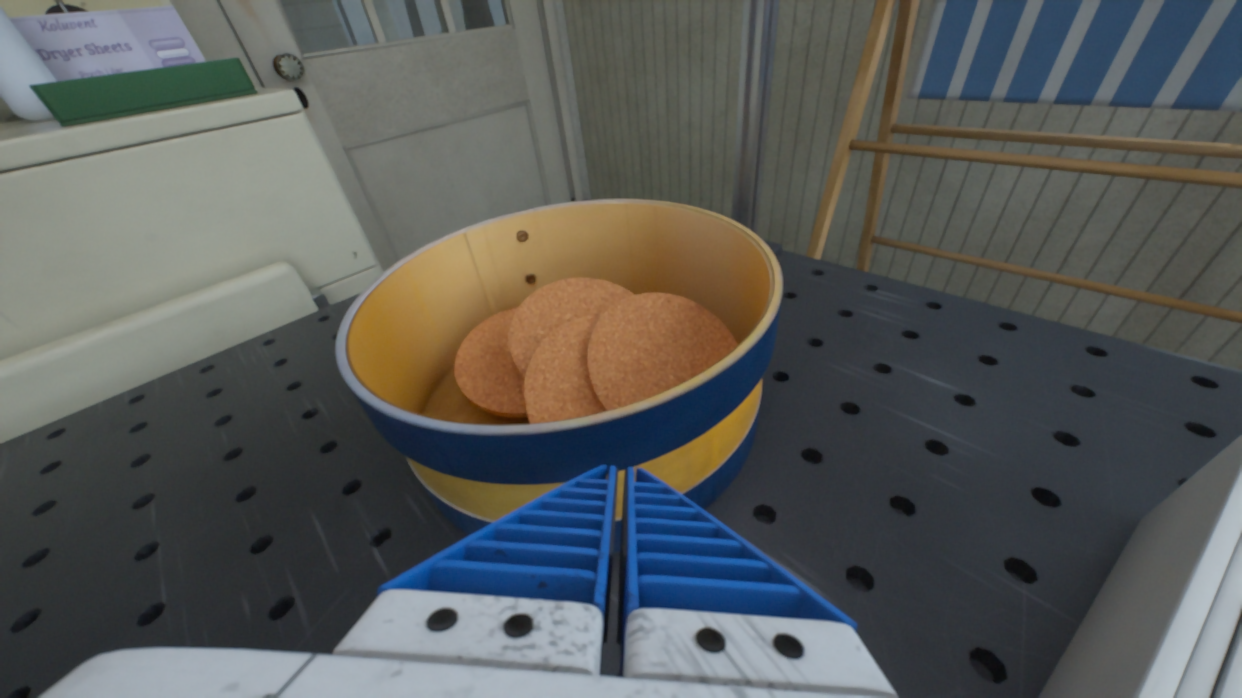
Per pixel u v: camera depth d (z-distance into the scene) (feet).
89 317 1.494
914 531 0.729
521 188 5.217
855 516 0.760
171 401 1.230
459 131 4.475
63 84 1.351
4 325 1.374
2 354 1.394
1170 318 2.611
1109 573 0.651
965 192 2.999
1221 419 0.834
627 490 0.409
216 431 1.110
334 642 0.689
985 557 0.686
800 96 3.426
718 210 4.510
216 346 1.679
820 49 3.176
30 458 1.104
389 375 0.905
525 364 0.891
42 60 1.795
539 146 5.130
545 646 0.203
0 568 0.860
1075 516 0.721
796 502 0.792
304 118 1.687
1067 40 1.655
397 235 4.446
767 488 0.821
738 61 3.624
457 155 4.553
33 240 1.350
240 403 1.190
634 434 0.568
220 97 1.601
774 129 3.696
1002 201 2.885
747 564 0.286
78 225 1.400
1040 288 2.973
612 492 0.395
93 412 1.228
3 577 0.843
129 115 1.467
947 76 1.937
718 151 4.171
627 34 4.229
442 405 1.050
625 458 0.591
